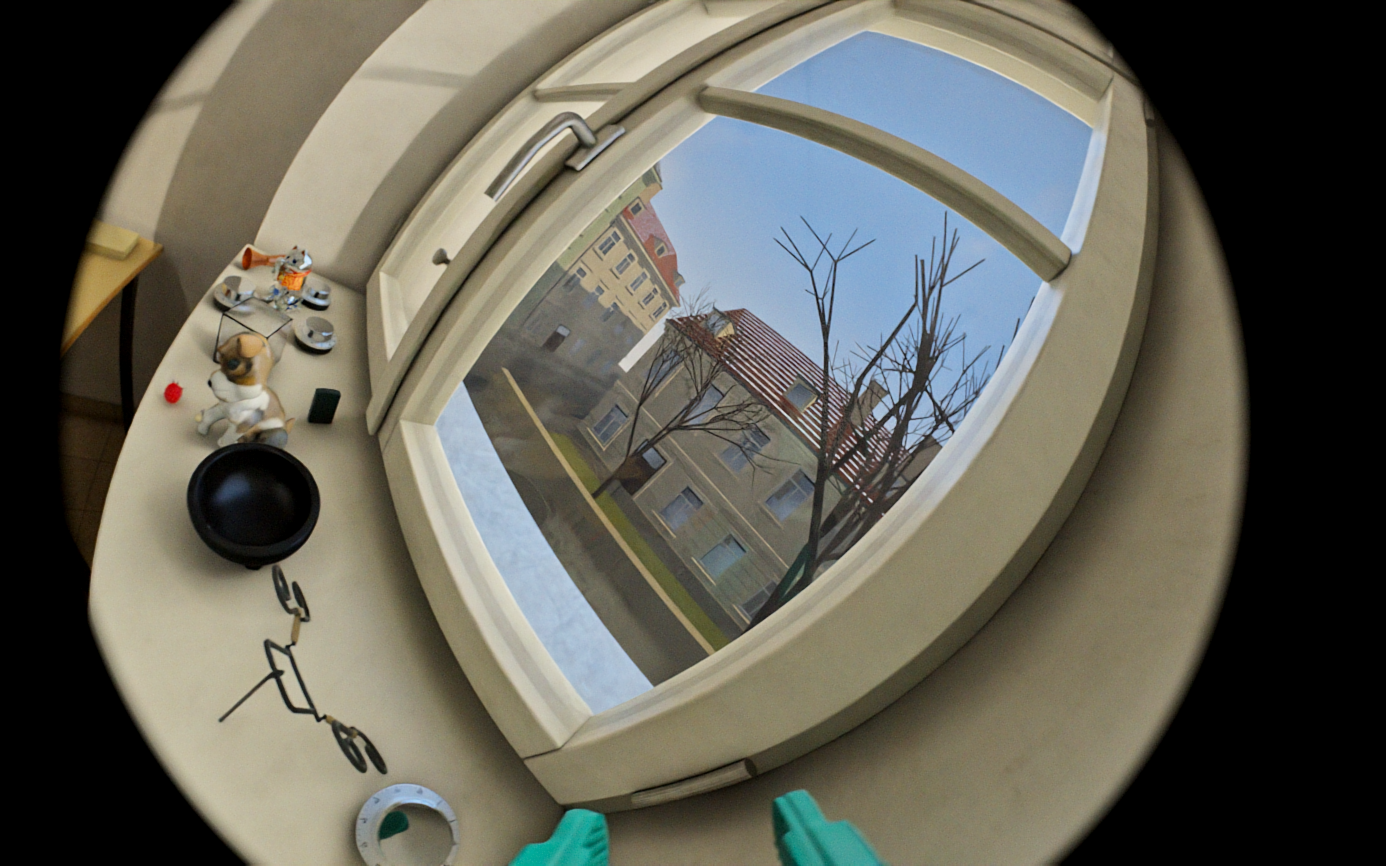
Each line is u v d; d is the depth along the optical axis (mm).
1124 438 63
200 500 92
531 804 155
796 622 140
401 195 470
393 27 252
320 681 121
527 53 378
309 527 169
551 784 157
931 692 97
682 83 228
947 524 107
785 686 121
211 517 101
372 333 417
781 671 124
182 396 113
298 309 337
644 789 132
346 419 333
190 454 109
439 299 283
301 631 136
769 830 80
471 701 214
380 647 188
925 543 110
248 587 115
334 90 286
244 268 244
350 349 421
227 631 79
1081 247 74
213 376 112
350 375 388
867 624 113
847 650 114
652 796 122
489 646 201
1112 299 63
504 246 272
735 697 129
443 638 249
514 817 135
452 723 181
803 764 116
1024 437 93
